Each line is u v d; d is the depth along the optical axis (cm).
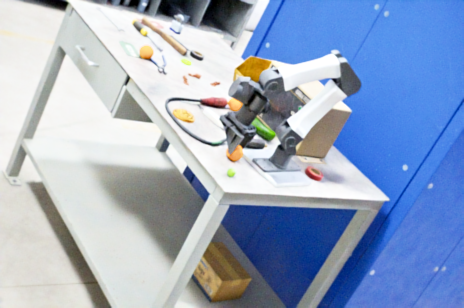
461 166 264.1
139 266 273.3
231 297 280.4
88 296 279.9
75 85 439.5
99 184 310.8
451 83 253.9
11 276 270.0
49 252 292.1
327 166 262.4
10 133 357.4
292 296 302.4
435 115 257.7
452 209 280.8
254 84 220.2
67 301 272.1
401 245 276.2
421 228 276.5
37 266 281.5
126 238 285.2
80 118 405.1
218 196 212.5
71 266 290.8
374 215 264.1
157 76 262.9
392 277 288.5
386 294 294.8
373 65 280.5
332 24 298.3
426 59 262.5
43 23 503.0
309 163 257.0
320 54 301.9
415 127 263.6
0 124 360.5
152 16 583.4
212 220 215.5
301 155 258.8
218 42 335.3
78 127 394.9
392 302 302.5
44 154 311.5
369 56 282.3
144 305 254.9
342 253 269.0
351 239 266.3
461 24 252.8
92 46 274.8
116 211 298.7
